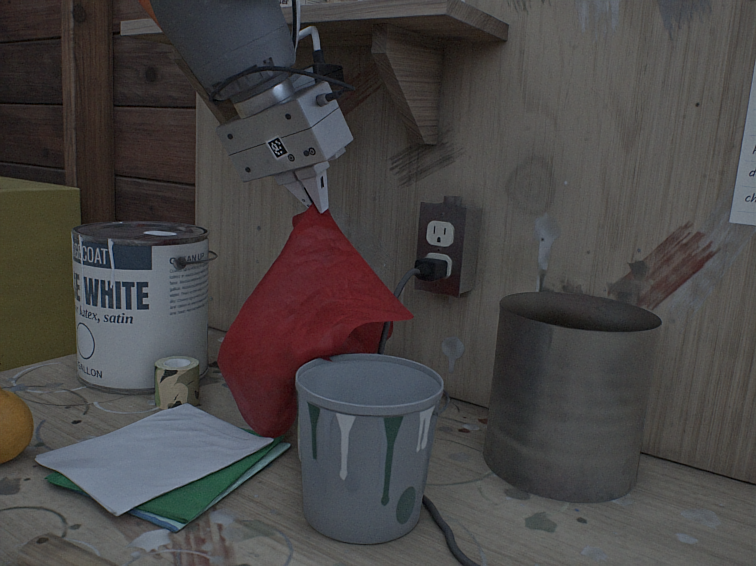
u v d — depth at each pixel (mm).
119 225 862
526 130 731
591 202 703
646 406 621
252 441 650
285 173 679
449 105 779
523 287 760
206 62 589
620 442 598
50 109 1415
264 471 623
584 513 585
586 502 602
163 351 785
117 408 741
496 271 776
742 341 640
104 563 431
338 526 516
